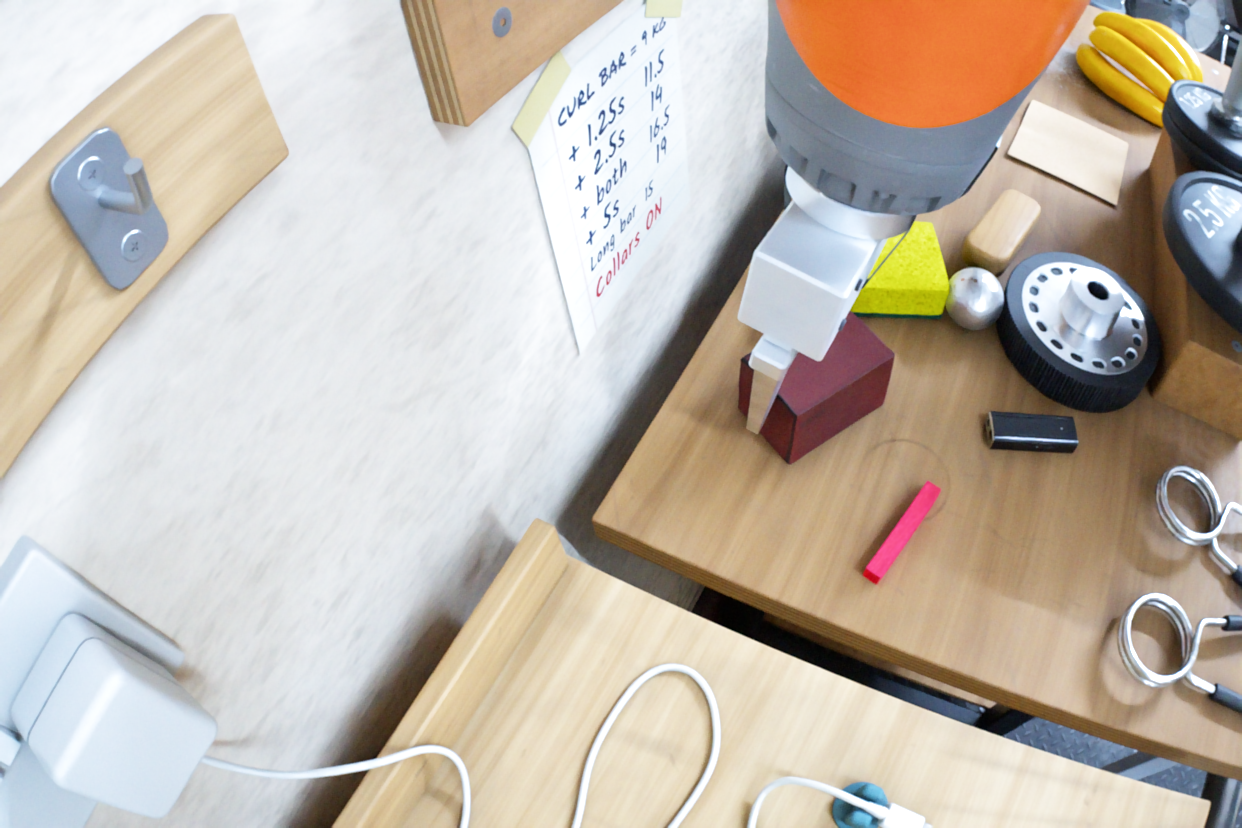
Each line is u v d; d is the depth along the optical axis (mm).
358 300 266
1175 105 463
